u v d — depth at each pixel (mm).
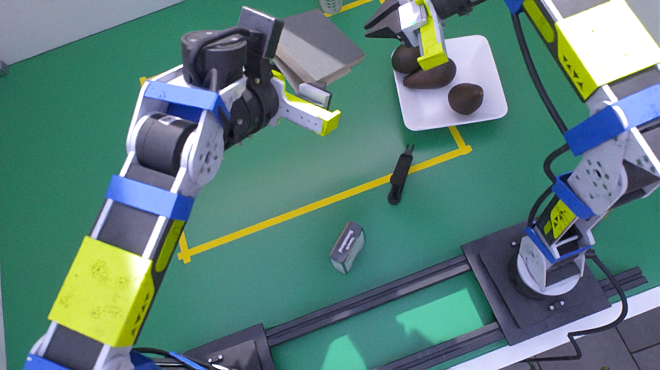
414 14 579
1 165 1077
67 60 1172
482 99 897
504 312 795
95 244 402
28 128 1107
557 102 969
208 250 939
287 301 882
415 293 860
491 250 822
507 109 922
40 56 1188
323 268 898
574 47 425
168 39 1158
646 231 852
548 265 668
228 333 873
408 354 823
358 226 809
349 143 991
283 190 969
